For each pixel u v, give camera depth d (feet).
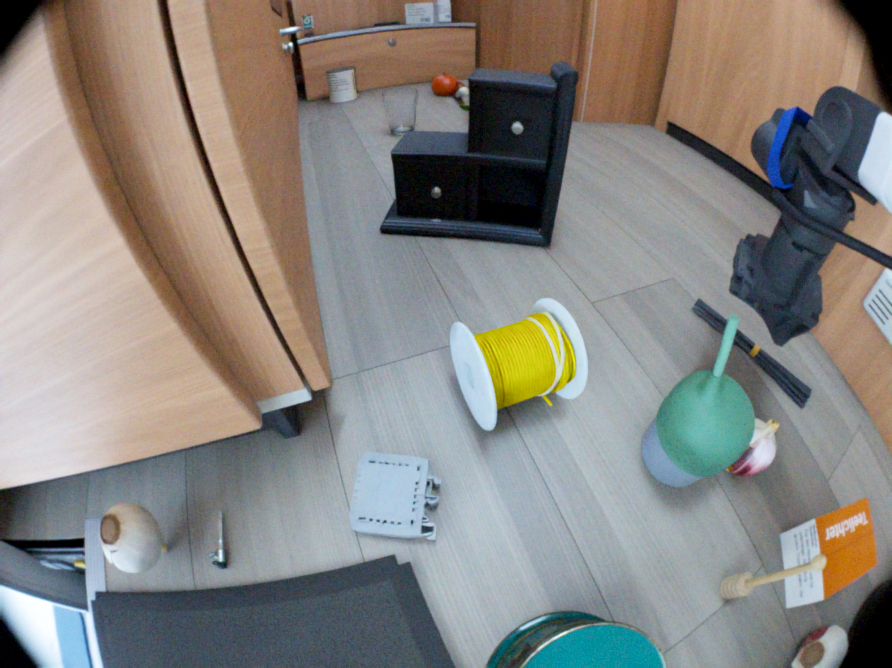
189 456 0.928
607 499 0.848
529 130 1.218
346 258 1.515
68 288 0.335
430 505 0.844
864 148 0.295
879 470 0.676
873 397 0.828
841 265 0.938
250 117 0.458
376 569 0.742
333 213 1.771
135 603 0.581
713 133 2.344
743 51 1.617
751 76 1.686
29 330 0.329
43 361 0.377
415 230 1.583
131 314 0.418
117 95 0.248
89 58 0.192
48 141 0.201
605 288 1.369
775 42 1.290
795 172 0.596
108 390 0.489
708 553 0.702
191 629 0.578
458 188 1.465
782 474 0.802
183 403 0.591
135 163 0.322
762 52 1.457
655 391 1.055
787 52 1.245
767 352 1.131
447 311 1.298
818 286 0.718
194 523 0.793
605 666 0.425
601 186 1.962
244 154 0.397
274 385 0.728
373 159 2.220
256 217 0.465
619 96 2.727
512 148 1.288
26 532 0.607
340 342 1.216
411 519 0.791
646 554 0.736
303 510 0.849
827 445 0.824
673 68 2.419
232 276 0.510
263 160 0.534
